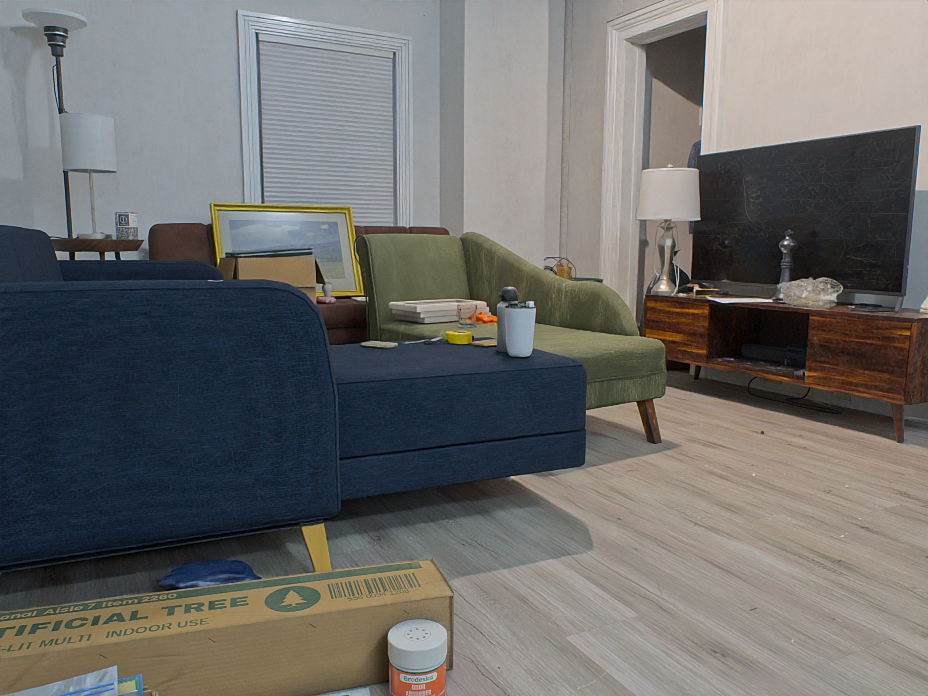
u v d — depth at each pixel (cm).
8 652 107.6
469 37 433.8
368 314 370.5
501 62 446.5
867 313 283.1
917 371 269.3
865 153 300.8
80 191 373.1
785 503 212.4
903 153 286.9
